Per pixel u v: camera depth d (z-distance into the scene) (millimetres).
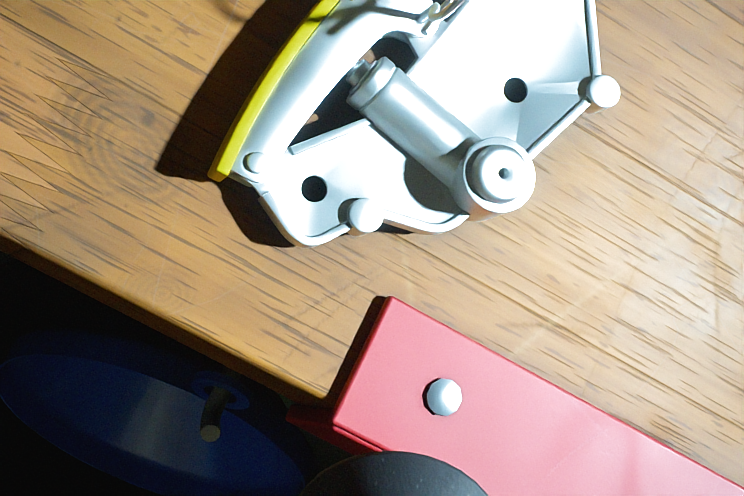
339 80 315
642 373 335
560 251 330
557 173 330
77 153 296
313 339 310
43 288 1123
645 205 337
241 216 306
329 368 311
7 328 1113
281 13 311
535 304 327
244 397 648
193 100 304
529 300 327
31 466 1114
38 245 293
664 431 336
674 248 339
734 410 342
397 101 305
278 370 307
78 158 296
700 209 342
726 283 343
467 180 305
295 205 303
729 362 343
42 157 294
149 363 665
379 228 316
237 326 305
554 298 329
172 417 798
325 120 313
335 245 313
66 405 787
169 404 796
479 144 306
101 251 297
